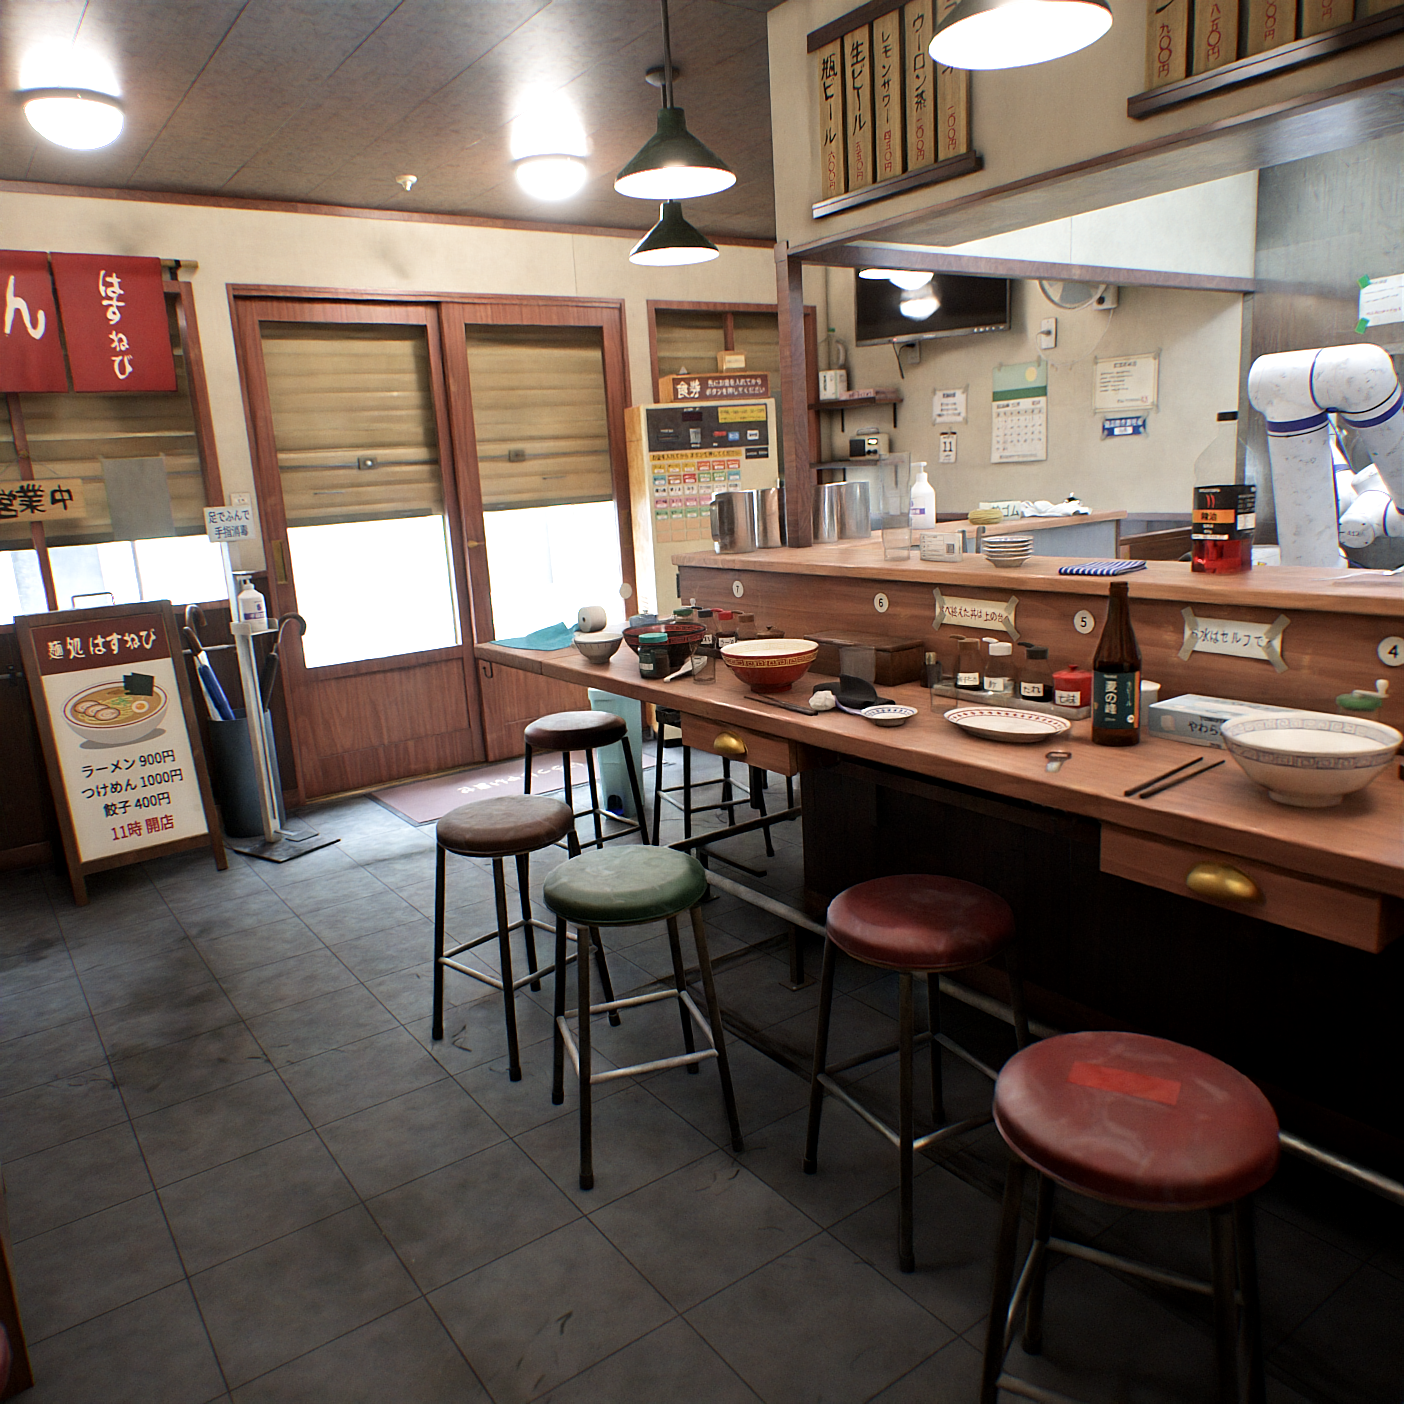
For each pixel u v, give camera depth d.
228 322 4.140
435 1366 1.642
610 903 1.957
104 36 2.585
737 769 4.708
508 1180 2.064
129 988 2.967
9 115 3.072
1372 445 2.607
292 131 3.360
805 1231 1.880
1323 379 2.489
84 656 3.633
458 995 2.812
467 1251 1.881
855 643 2.314
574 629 3.220
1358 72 1.678
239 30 2.598
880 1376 1.576
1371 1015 1.909
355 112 3.223
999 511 3.396
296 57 2.783
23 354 3.717
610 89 3.160
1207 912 2.133
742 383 4.876
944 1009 2.593
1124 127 1.995
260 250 4.170
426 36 2.701
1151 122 1.953
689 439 4.808
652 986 2.796
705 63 3.000
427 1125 2.255
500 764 4.994
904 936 1.735
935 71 2.300
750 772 3.017
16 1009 2.885
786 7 2.628
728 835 3.350
